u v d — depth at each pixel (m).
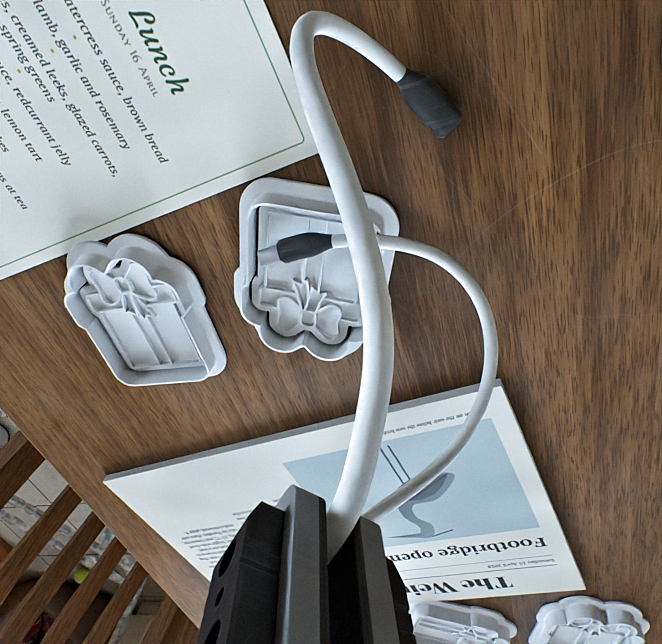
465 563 0.364
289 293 0.249
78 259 0.257
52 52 0.204
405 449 0.303
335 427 0.301
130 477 0.368
